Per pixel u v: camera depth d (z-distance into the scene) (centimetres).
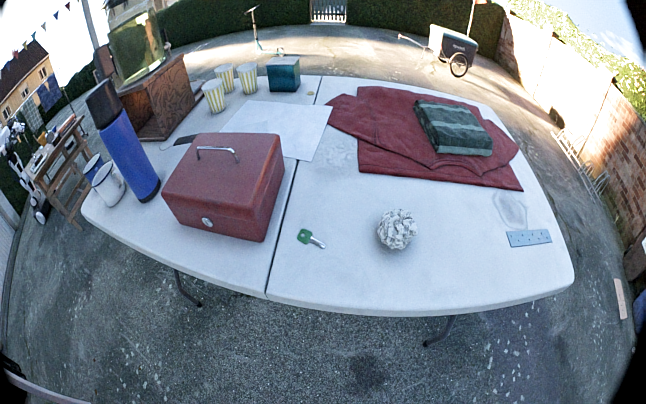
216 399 65.4
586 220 95.8
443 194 38.9
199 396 64.8
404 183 41.1
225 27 534.2
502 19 347.6
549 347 53.1
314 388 71.6
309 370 76.7
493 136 50.8
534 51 260.2
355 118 54.6
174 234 35.1
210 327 87.0
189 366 73.2
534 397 40.1
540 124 213.6
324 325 89.4
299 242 34.2
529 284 24.1
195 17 507.6
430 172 41.8
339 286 29.4
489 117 59.9
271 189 36.2
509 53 359.9
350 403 66.6
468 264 29.2
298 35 423.3
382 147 46.9
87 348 60.4
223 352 80.0
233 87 71.7
